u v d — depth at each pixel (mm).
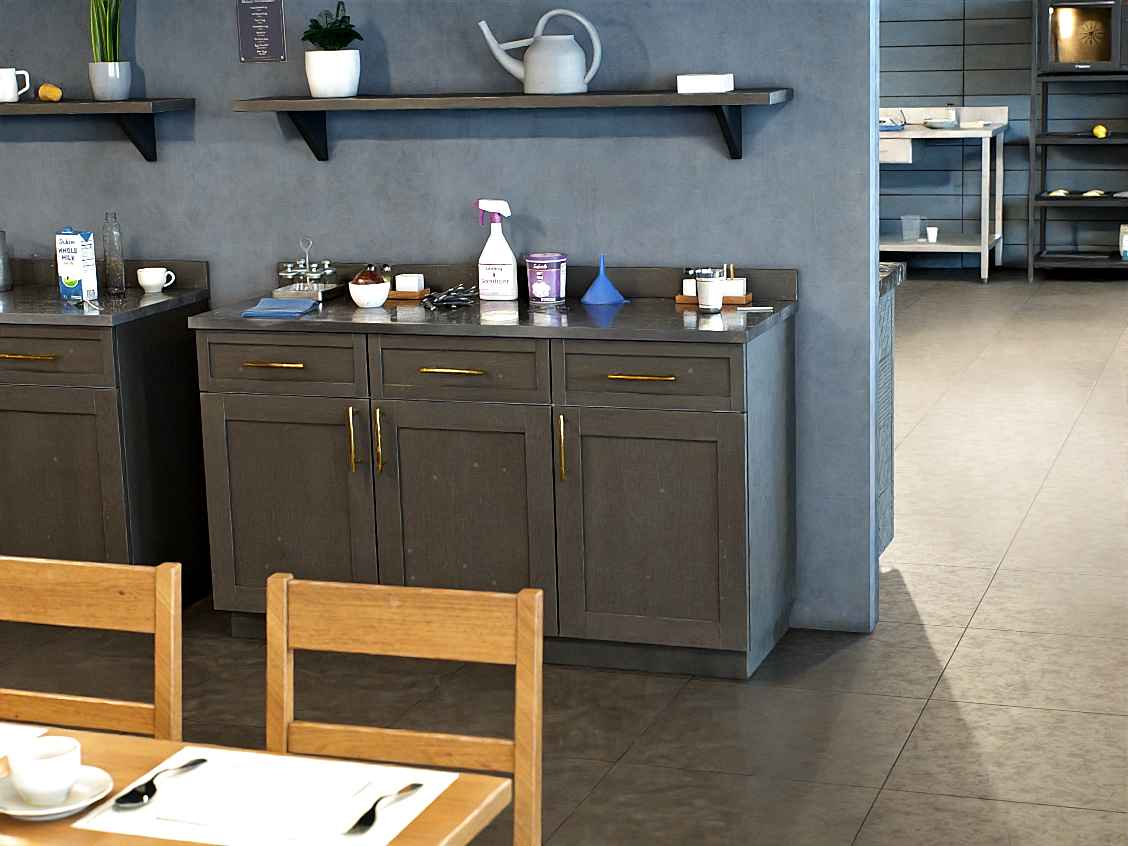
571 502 5143
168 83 5877
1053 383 8933
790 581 5461
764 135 5323
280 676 3014
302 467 5391
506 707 4994
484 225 5636
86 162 6019
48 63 5997
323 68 5493
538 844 2923
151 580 3099
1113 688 4998
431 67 5597
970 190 12690
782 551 5360
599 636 5190
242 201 5872
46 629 5752
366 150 5710
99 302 5730
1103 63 11753
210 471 5479
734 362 4927
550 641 5306
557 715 4926
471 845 4174
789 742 4700
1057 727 4744
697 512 5044
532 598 2884
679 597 5104
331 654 5449
